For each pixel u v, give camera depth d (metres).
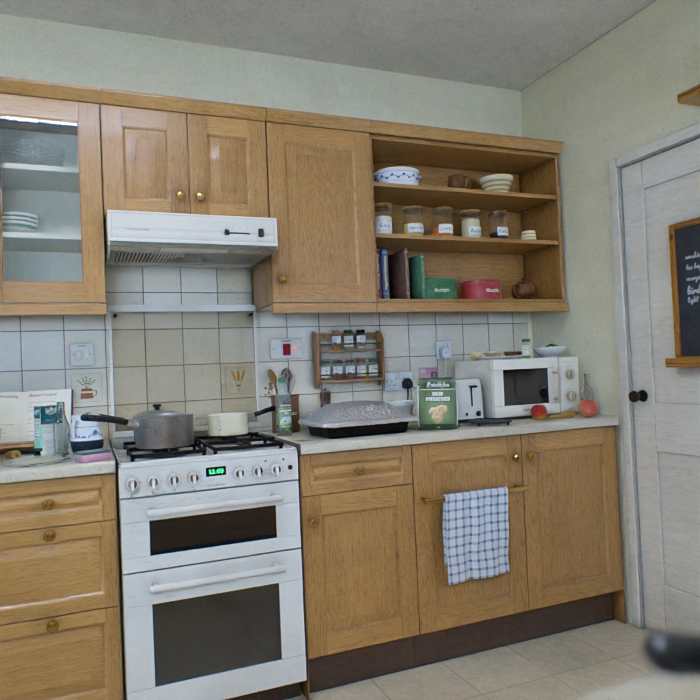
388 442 2.405
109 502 2.051
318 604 2.301
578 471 2.762
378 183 2.762
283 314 2.884
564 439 2.739
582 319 3.056
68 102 2.286
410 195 2.937
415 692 2.318
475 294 3.007
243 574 2.127
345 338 2.951
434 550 2.494
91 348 2.568
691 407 2.525
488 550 2.503
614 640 2.672
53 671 1.975
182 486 2.125
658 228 2.652
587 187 2.998
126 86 2.674
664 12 2.577
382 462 2.422
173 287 2.707
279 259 2.559
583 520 2.763
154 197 2.393
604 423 2.798
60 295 2.254
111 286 2.615
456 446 2.538
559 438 2.729
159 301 2.683
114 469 2.042
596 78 2.925
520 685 2.335
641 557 2.785
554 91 3.184
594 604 2.843
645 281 2.712
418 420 2.590
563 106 3.128
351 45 2.869
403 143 2.829
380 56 2.982
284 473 2.258
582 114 3.013
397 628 2.414
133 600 2.052
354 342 3.009
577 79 3.035
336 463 2.348
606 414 2.934
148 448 2.158
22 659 1.945
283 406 2.582
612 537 2.818
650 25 2.642
